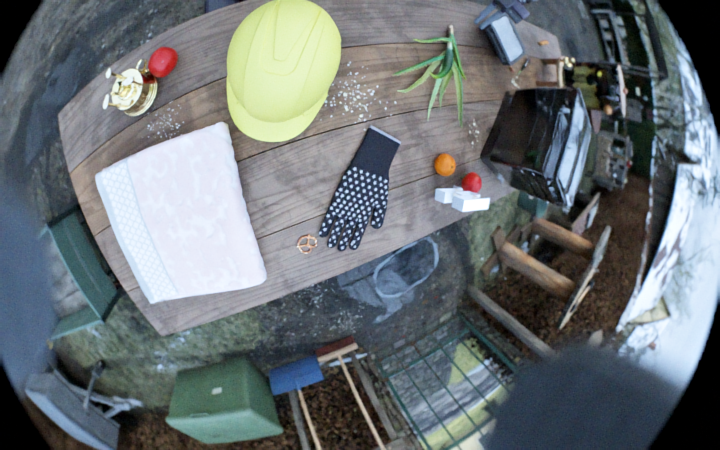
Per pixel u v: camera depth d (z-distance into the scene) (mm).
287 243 532
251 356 1554
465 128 590
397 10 412
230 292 523
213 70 349
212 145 365
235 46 251
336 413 1576
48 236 476
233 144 419
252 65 255
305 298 1522
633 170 2971
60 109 481
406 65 474
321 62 290
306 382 1500
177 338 1284
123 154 327
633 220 1964
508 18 427
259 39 236
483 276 2209
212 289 462
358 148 504
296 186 495
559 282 1408
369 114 492
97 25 398
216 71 352
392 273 1705
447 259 1876
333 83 442
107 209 308
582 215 2105
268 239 513
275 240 520
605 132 2151
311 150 479
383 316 1849
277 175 473
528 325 1931
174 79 323
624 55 1548
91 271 603
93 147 283
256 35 234
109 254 369
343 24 395
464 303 2226
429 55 481
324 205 532
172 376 1370
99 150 294
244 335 1465
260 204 481
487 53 528
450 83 527
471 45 503
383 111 499
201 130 352
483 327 1882
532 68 609
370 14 401
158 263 397
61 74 378
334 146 492
